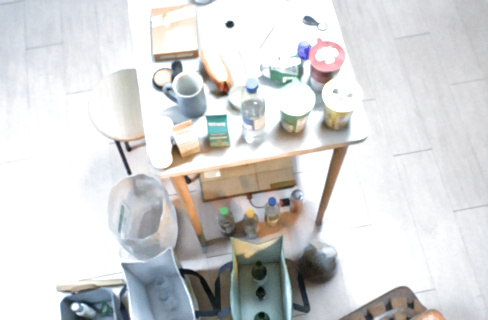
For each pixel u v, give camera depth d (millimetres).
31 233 1901
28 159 2007
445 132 2010
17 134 2046
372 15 2211
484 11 2206
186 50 1246
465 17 2197
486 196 1915
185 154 1171
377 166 1966
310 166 1972
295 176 1958
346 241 1866
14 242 1890
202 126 1209
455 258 1836
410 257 1840
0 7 2267
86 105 2085
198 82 1167
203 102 1181
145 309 1737
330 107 1099
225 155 1181
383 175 1952
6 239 1895
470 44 2149
